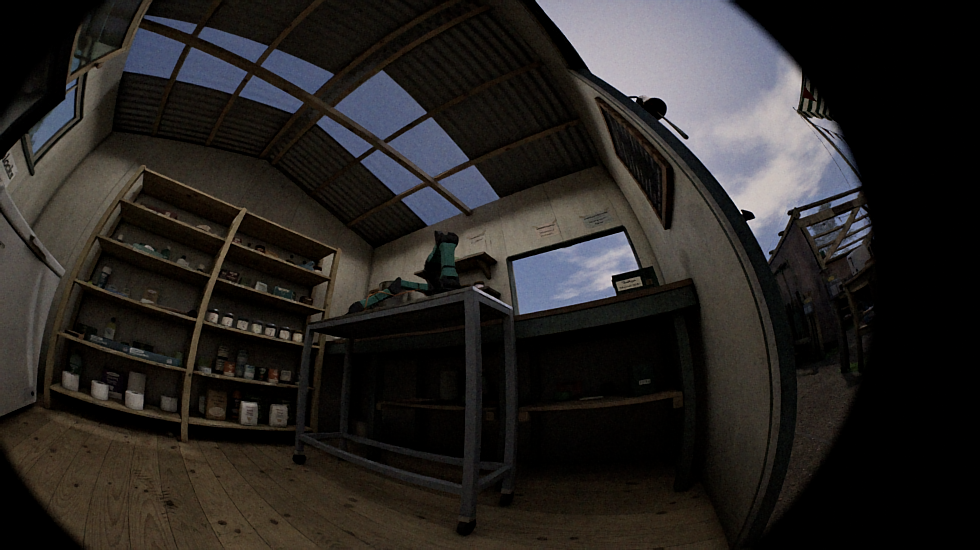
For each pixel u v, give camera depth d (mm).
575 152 1621
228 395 1460
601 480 716
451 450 1510
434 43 1160
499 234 1978
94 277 936
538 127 1546
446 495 807
